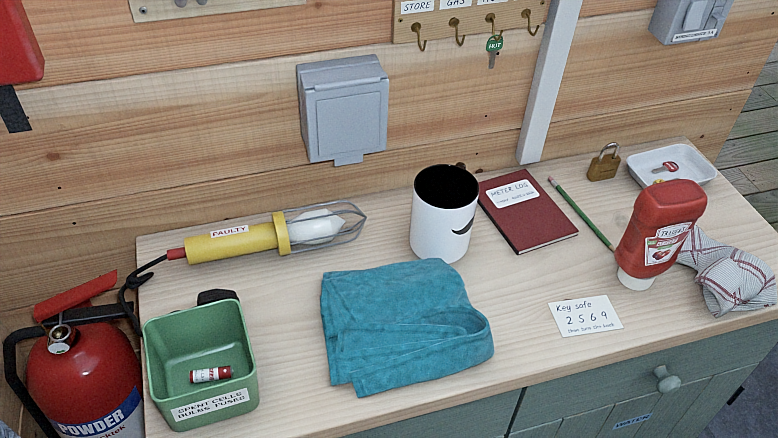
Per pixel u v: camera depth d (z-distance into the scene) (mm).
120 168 848
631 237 840
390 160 980
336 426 747
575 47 932
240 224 954
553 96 951
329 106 794
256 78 813
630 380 939
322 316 823
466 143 1002
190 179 894
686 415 1130
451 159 1018
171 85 785
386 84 798
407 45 844
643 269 857
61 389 881
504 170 1058
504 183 1023
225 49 772
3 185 814
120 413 957
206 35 752
